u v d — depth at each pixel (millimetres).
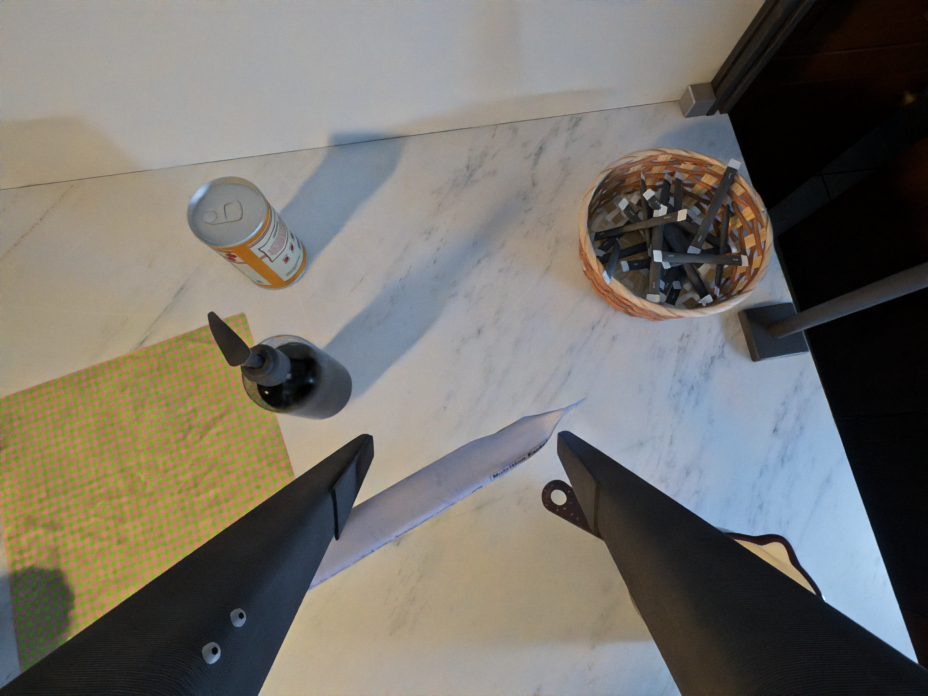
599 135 540
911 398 951
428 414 460
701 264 465
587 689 405
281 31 386
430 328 482
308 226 508
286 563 86
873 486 1063
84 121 442
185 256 498
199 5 354
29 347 472
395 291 491
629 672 408
